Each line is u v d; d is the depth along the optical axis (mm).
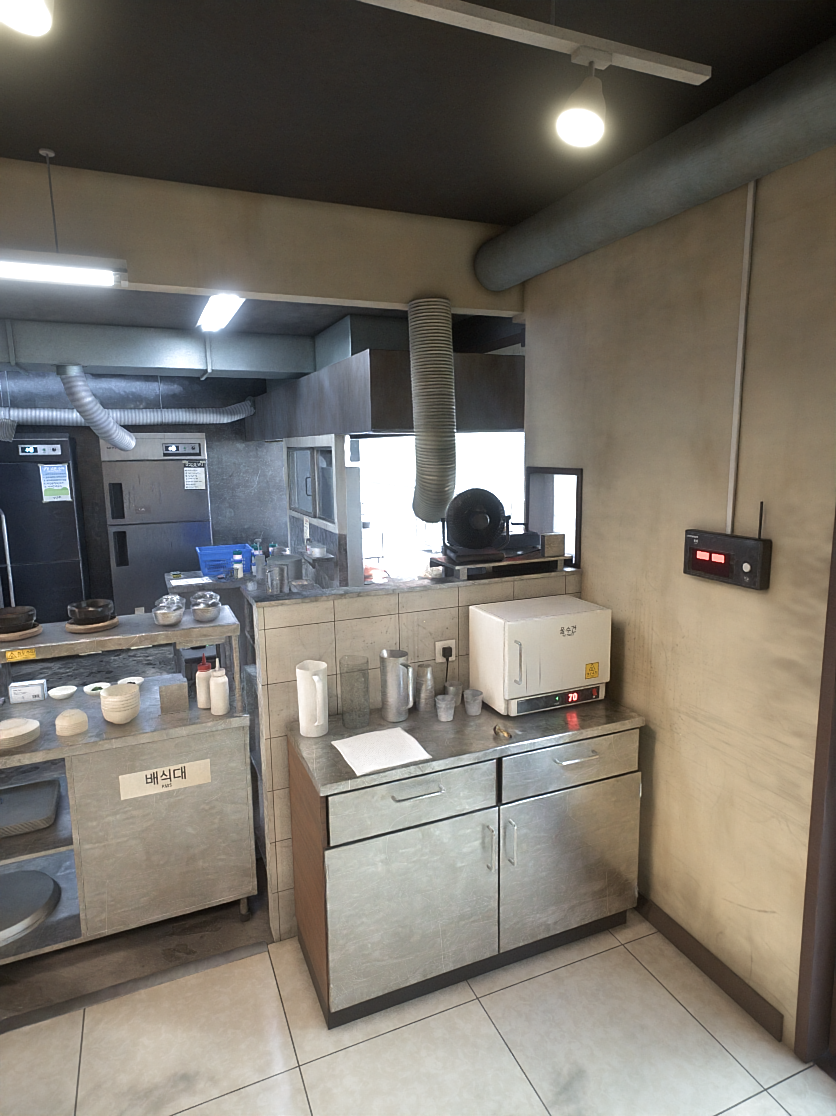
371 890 2065
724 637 2153
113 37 1604
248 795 2527
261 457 7149
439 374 2835
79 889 2337
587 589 2793
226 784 2488
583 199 2228
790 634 1934
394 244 2797
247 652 4886
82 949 2498
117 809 2348
